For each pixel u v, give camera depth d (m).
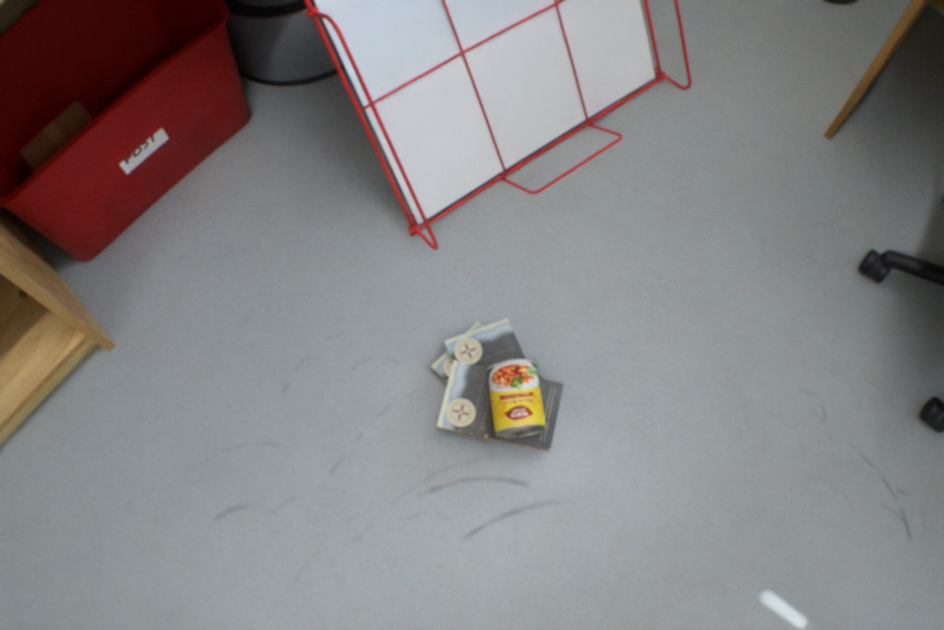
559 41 1.223
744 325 1.212
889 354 1.192
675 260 1.257
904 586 1.039
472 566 1.068
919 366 1.183
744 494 1.105
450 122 1.191
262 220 1.286
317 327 1.210
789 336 1.205
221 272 1.248
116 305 1.224
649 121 1.369
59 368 1.099
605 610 1.042
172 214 1.293
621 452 1.133
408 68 1.099
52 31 1.185
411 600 1.048
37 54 1.191
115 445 1.130
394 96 1.111
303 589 1.052
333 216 1.288
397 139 1.153
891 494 1.099
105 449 1.127
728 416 1.153
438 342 1.200
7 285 1.142
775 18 1.488
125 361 1.185
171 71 1.084
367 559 1.070
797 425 1.146
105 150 1.086
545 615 1.040
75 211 1.123
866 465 1.118
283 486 1.111
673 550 1.074
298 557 1.070
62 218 1.106
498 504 1.103
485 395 1.101
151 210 1.296
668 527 1.088
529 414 1.017
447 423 1.082
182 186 1.315
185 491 1.105
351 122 1.365
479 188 1.296
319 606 1.042
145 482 1.108
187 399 1.162
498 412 1.031
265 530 1.084
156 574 1.053
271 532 1.083
